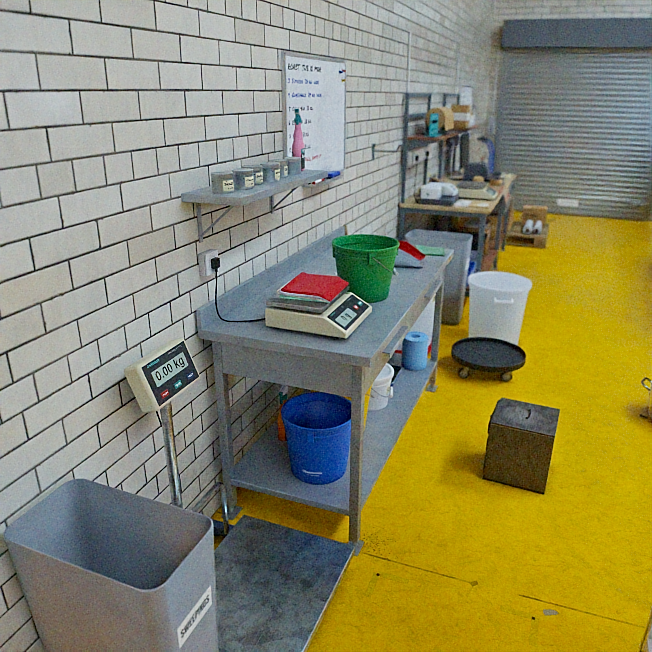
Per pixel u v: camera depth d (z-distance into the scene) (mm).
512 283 4178
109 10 1590
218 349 2264
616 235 7753
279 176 2302
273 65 2512
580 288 5601
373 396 2806
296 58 2680
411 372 3453
